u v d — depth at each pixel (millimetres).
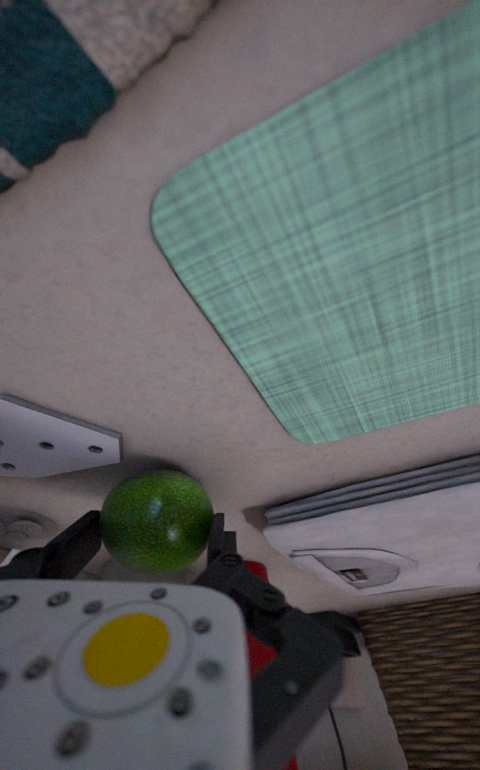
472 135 80
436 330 120
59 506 217
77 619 73
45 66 69
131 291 110
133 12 64
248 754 52
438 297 111
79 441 160
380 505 175
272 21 68
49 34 66
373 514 177
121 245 100
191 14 64
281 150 82
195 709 53
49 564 117
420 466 187
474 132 80
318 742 440
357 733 530
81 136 80
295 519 198
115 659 61
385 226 95
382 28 69
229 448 173
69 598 82
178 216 92
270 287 108
